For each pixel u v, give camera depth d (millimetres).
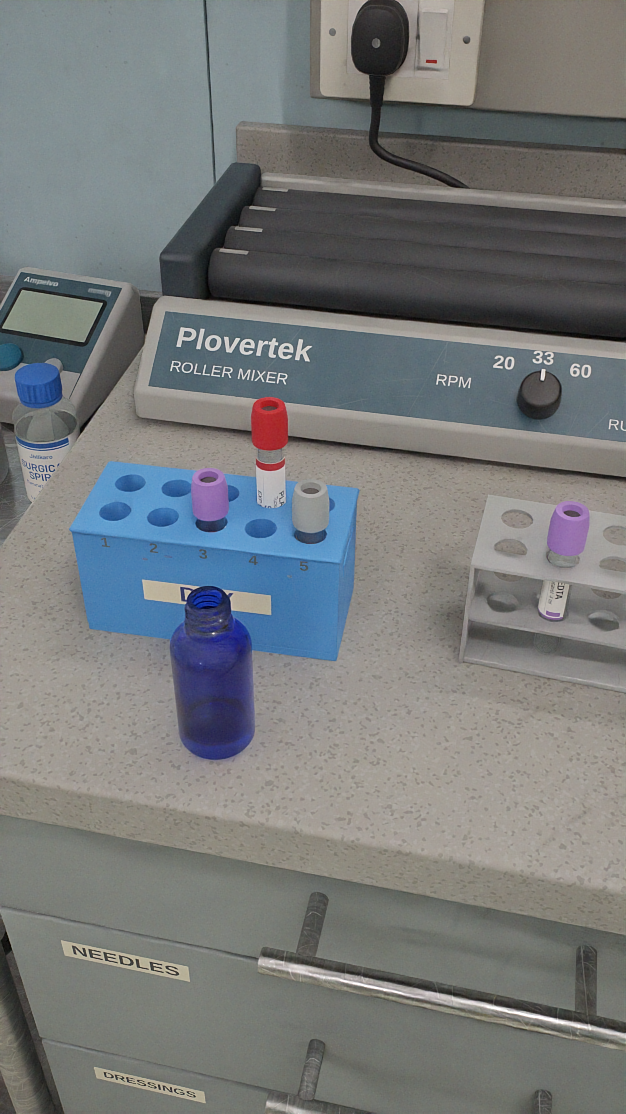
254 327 642
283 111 880
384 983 483
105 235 984
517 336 624
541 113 790
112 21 865
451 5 725
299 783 443
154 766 450
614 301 626
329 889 517
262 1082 662
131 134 920
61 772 448
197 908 554
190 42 862
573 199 735
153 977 610
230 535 472
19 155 954
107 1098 728
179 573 481
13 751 456
